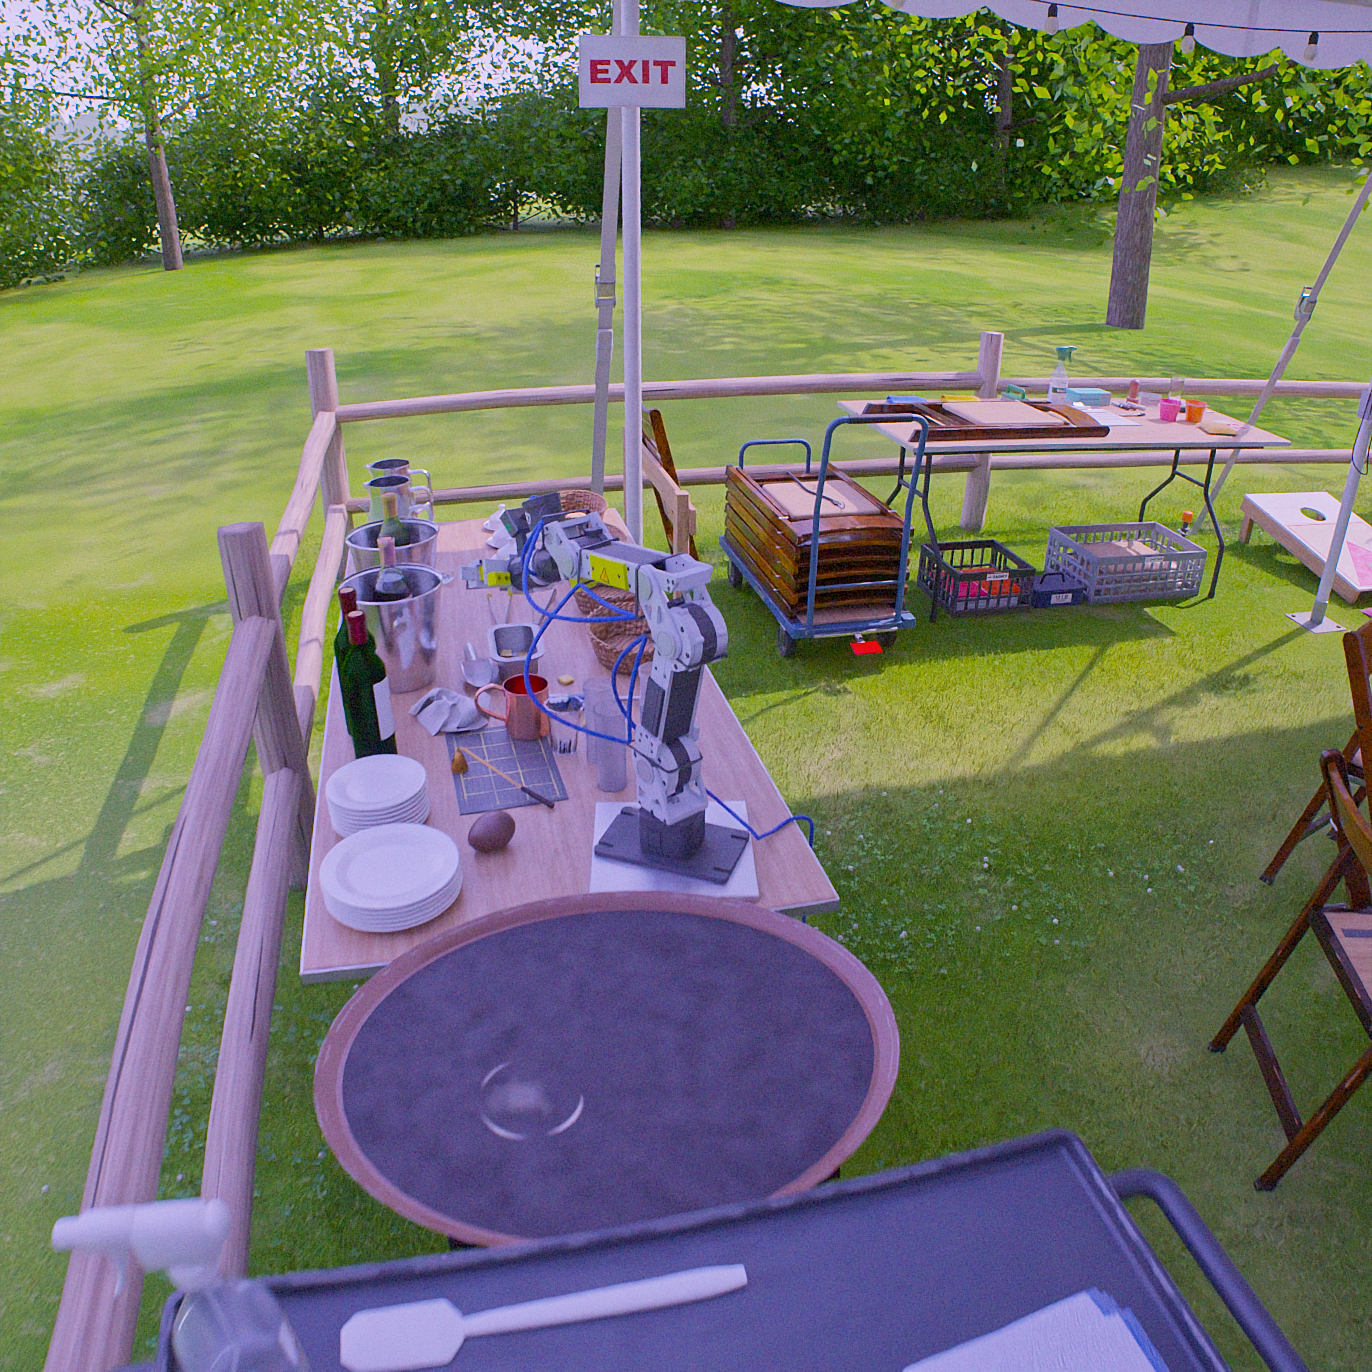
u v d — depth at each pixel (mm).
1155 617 4284
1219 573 4767
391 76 25077
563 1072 1161
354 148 23482
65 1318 905
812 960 1329
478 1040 1202
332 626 4153
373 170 24529
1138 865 2753
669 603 1396
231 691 1997
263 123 27752
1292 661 3924
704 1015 1243
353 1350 760
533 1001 1261
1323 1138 1931
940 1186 915
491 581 1617
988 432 3857
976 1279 826
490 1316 789
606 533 1538
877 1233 872
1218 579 4696
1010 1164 932
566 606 2435
